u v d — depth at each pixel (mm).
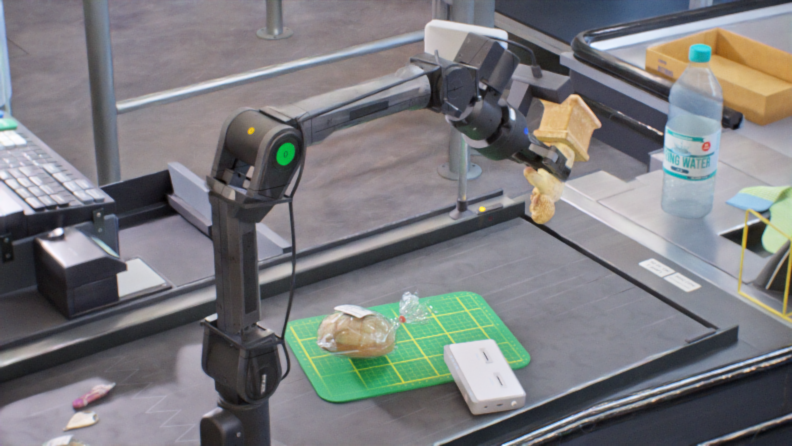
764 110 2980
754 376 2195
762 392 2230
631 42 3376
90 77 4009
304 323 2326
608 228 2604
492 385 2148
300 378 2201
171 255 2861
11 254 2390
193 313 2331
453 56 2490
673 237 2576
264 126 1867
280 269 2452
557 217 2638
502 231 2591
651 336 2304
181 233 2936
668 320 2344
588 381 2151
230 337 1950
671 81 3097
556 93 2138
